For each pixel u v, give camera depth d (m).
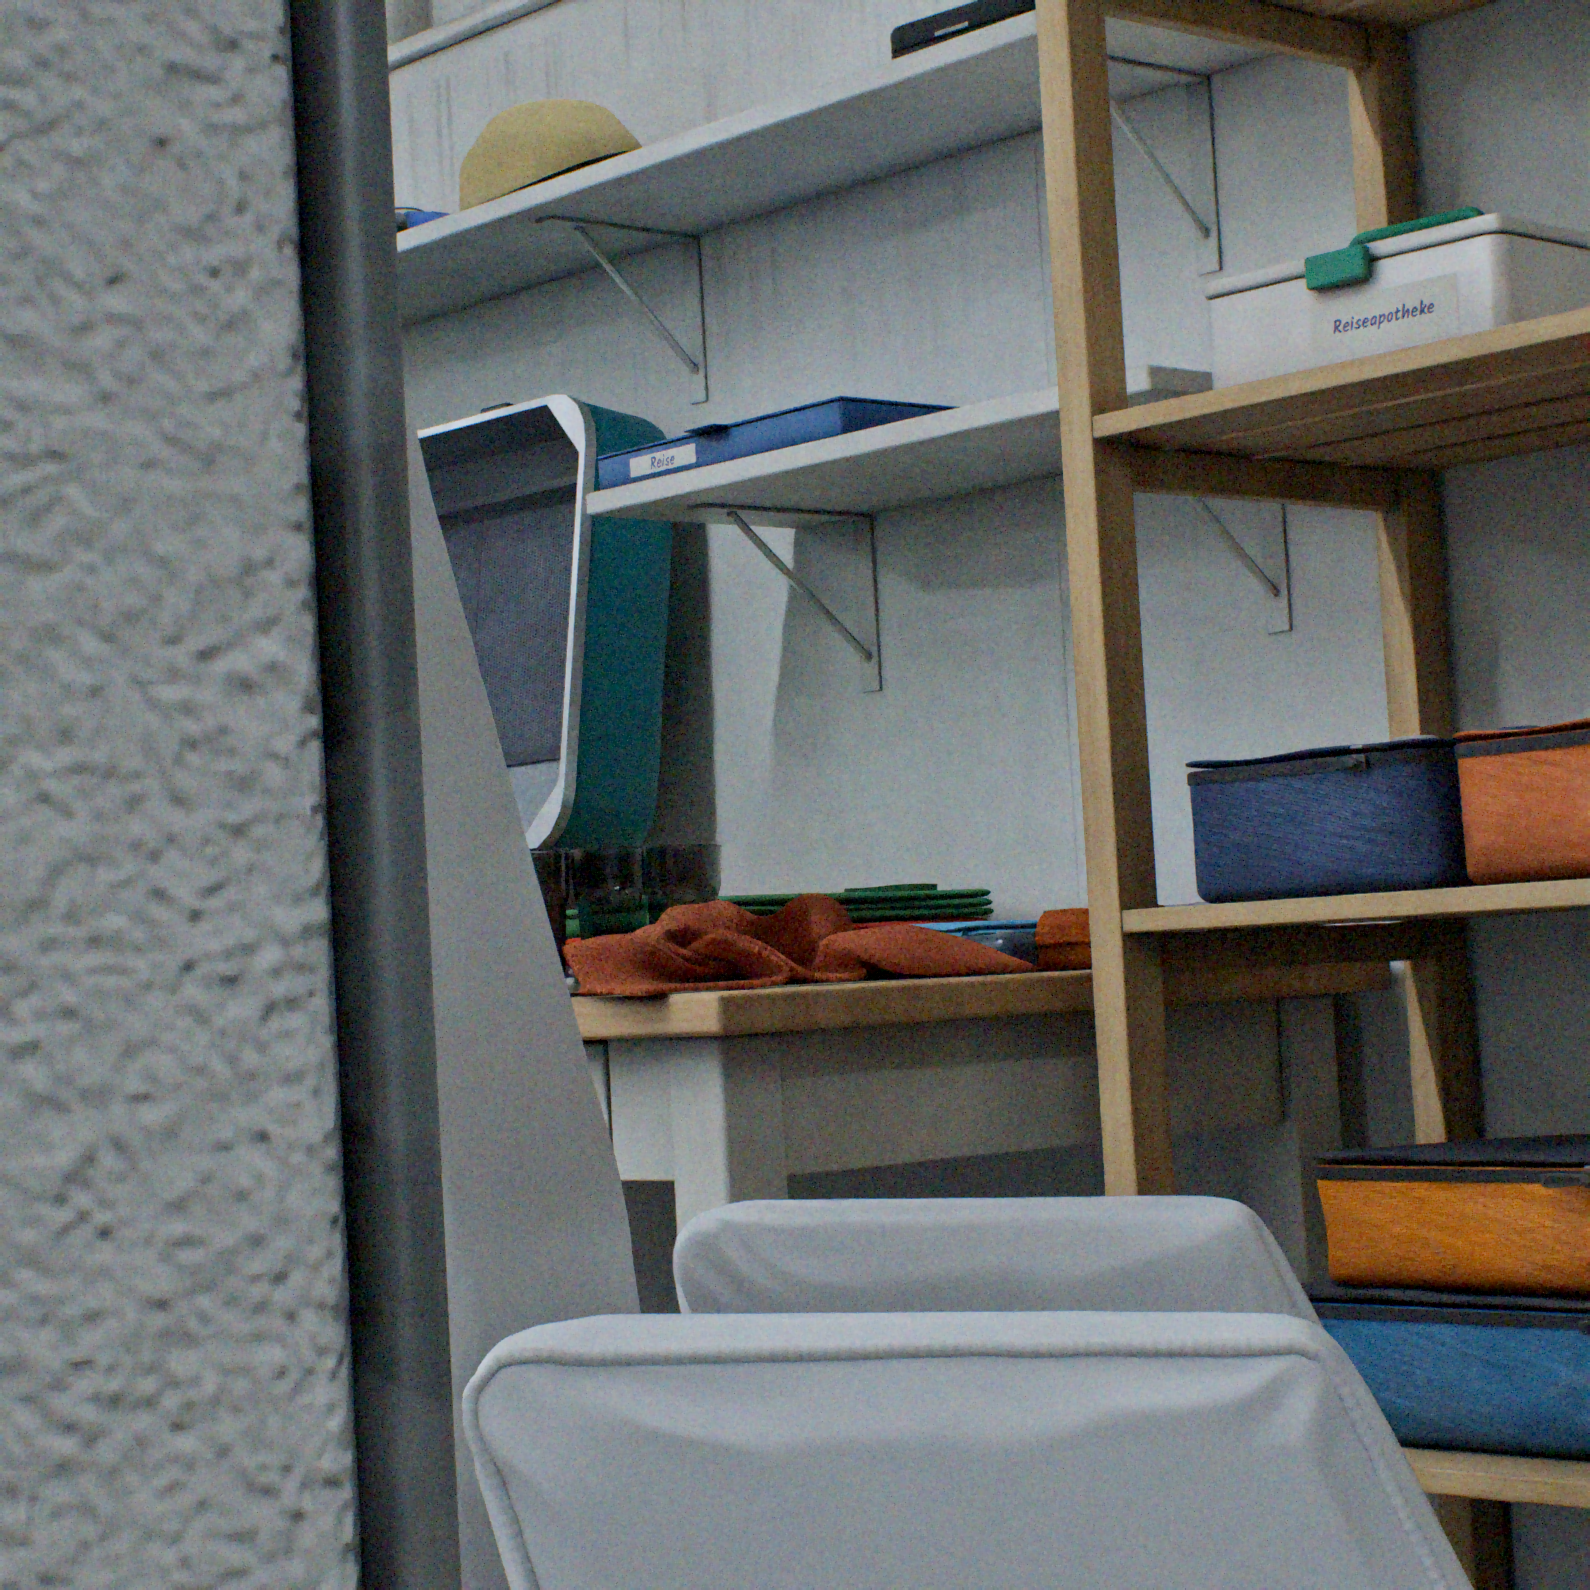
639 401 3.298
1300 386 2.172
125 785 0.125
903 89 2.731
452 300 3.467
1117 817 2.296
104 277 0.126
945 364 2.975
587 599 3.092
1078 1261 1.695
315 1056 0.130
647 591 3.140
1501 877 2.114
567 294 3.383
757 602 3.166
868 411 2.729
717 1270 1.712
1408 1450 2.177
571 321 3.378
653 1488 1.139
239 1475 0.126
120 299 0.127
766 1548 1.134
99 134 0.127
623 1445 1.141
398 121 3.603
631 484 2.910
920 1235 1.708
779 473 2.767
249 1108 0.128
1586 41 2.469
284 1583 0.127
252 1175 0.127
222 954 0.127
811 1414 1.140
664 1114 2.247
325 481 0.133
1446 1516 2.507
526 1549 1.154
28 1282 0.121
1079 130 2.324
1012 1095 2.378
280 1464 0.127
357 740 0.132
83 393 0.125
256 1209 0.127
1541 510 2.500
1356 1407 1.129
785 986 2.441
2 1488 0.120
